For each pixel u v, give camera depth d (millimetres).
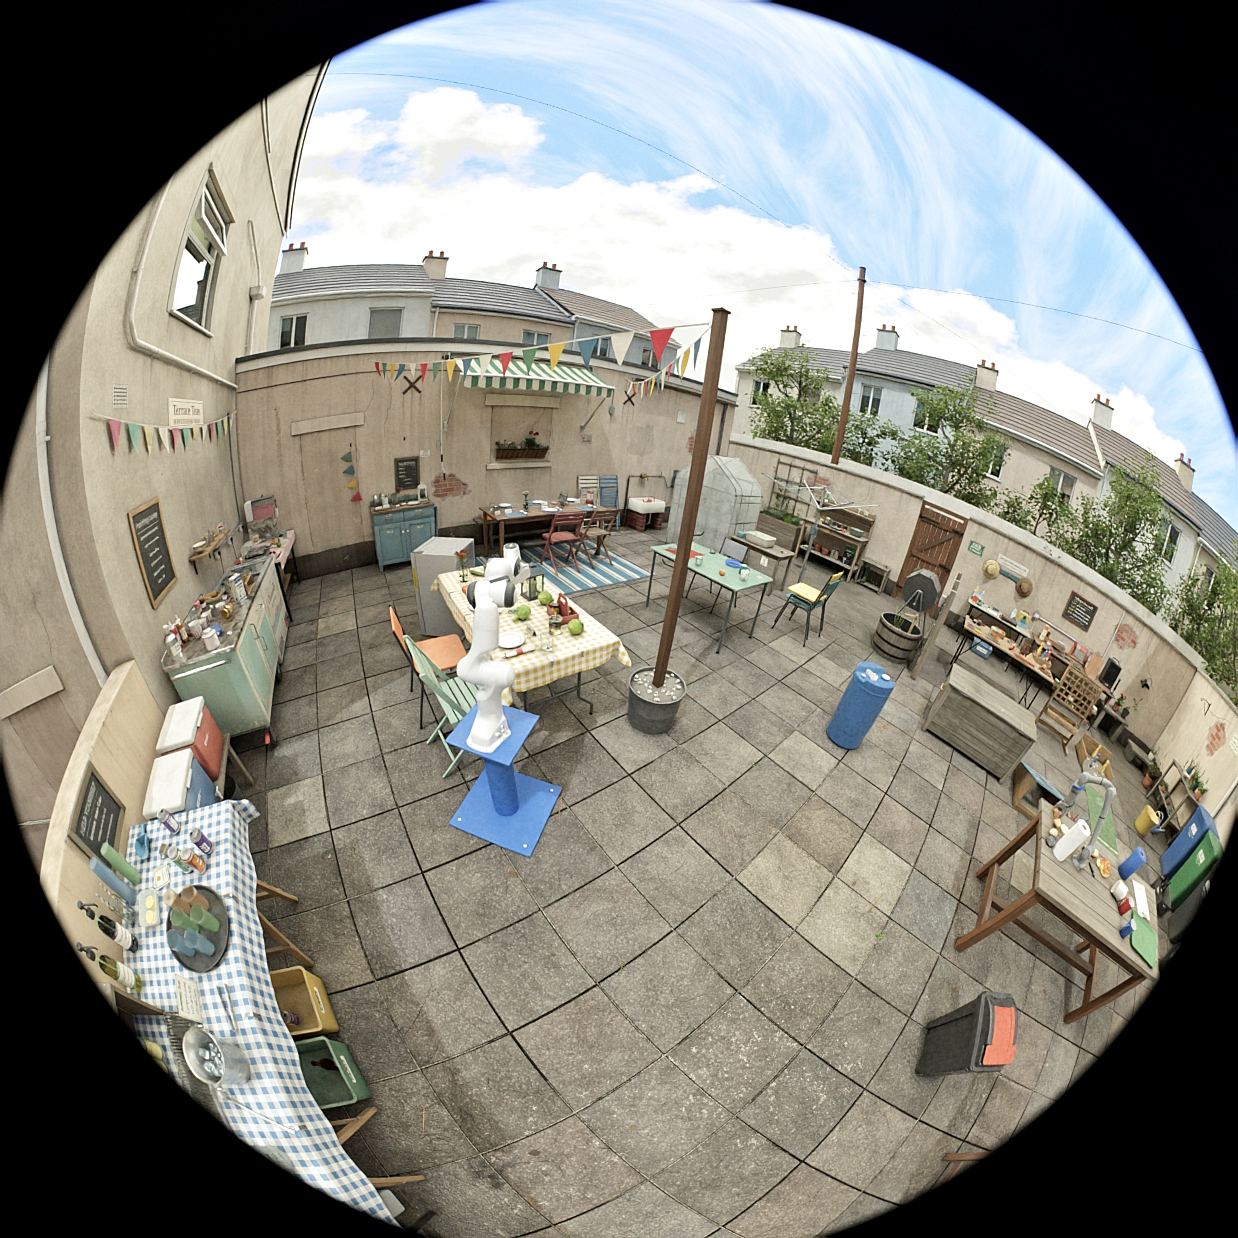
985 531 4473
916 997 960
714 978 1264
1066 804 1021
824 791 2331
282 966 808
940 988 952
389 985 982
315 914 1132
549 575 4966
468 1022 945
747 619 4533
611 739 2633
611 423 6211
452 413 4510
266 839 1348
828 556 6905
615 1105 695
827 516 6893
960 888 1493
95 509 496
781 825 2084
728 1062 874
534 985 1173
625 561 5735
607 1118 634
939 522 5137
